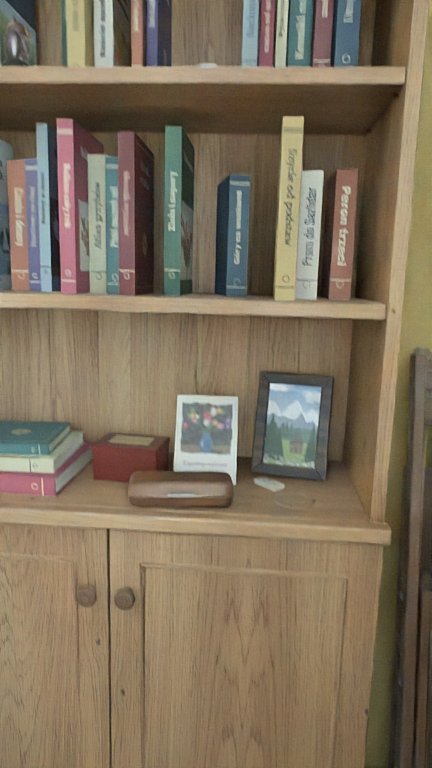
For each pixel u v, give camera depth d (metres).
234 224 0.887
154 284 1.048
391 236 0.754
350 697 0.852
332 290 0.889
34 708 0.899
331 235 0.887
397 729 0.991
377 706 1.186
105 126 0.958
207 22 0.959
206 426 0.971
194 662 0.861
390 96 0.761
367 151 0.959
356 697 0.852
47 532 0.839
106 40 0.838
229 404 0.980
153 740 0.893
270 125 0.924
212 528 0.810
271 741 0.877
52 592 0.857
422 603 0.969
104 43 0.839
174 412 1.091
